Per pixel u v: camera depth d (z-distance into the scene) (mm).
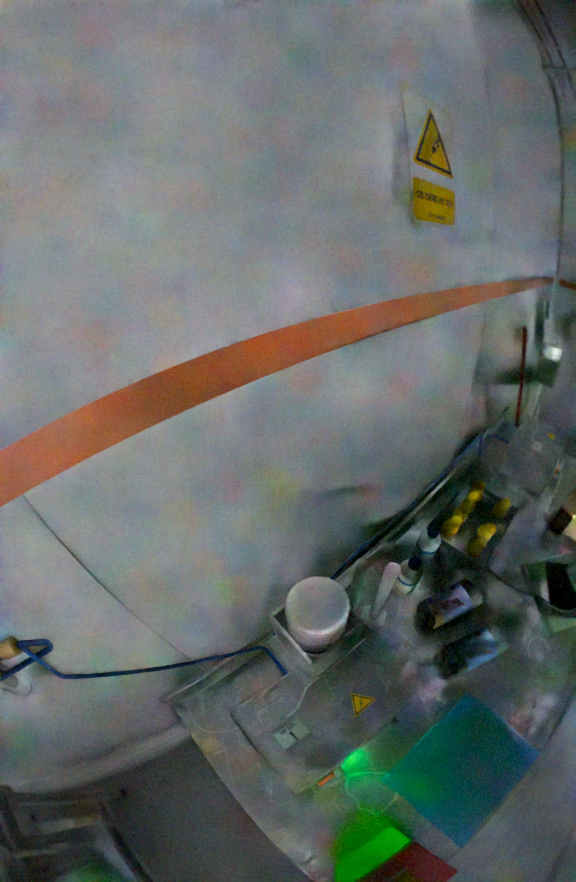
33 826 418
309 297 368
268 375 391
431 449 906
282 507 547
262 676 602
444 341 648
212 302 299
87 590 364
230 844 583
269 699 449
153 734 799
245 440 420
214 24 102
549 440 882
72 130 127
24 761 436
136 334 268
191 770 886
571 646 466
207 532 460
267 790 385
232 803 759
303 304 368
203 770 890
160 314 273
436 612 603
